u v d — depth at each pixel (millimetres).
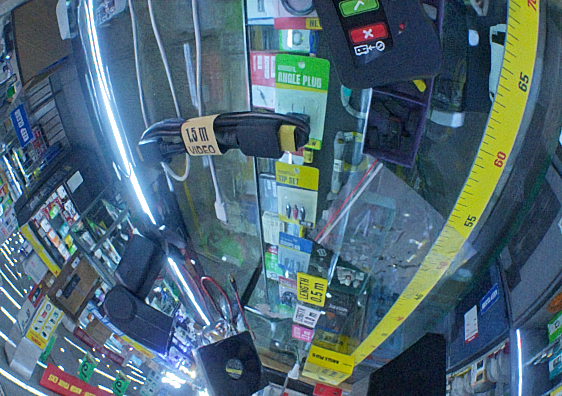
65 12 624
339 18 79
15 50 483
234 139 134
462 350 964
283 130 120
